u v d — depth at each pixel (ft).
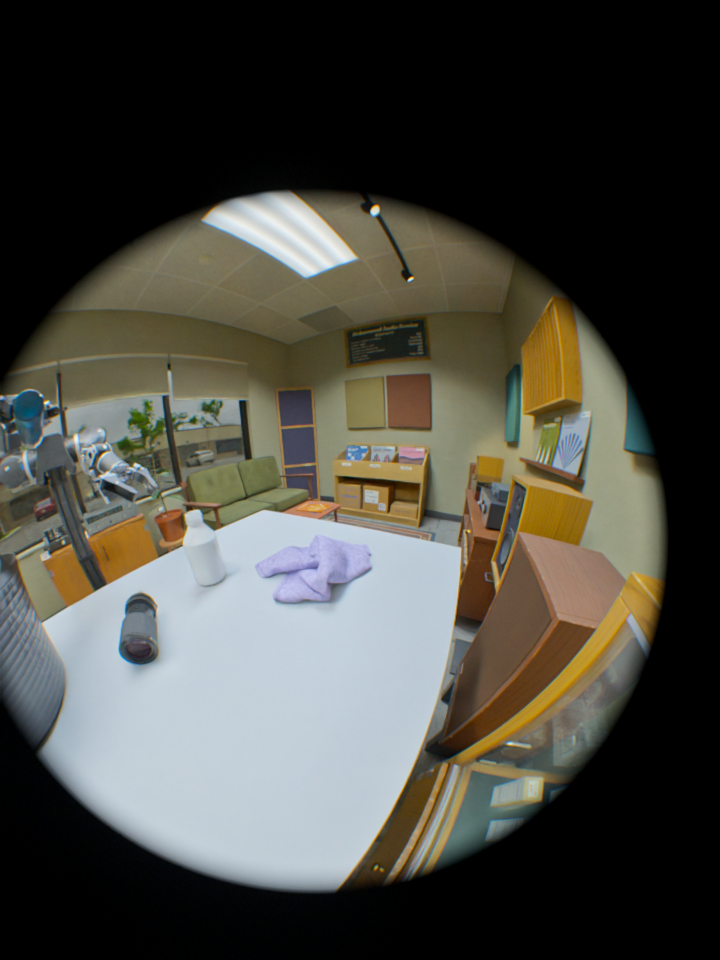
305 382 9.633
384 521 8.954
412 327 5.905
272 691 0.803
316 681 0.844
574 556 1.026
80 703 0.549
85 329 2.374
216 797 0.384
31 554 2.972
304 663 0.934
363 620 1.157
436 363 6.227
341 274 3.685
